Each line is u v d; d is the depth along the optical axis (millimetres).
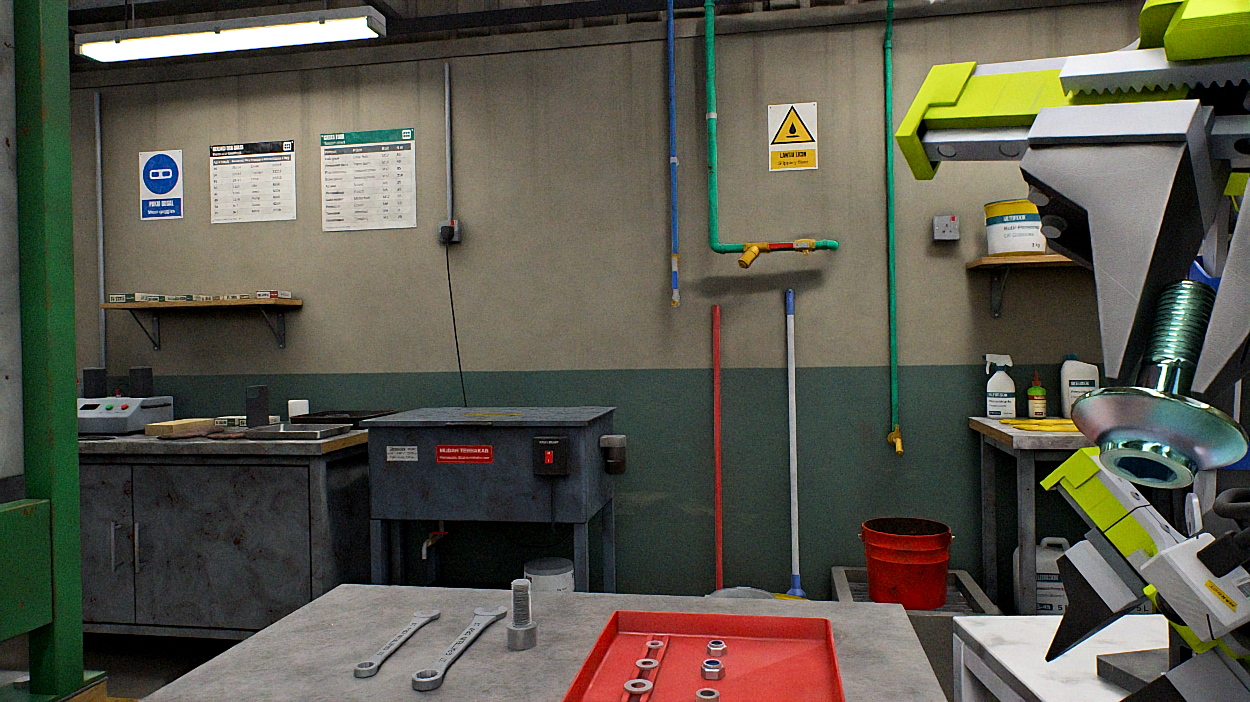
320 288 3504
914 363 3080
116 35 3147
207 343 3601
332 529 2934
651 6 3364
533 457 2668
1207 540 361
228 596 2850
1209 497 608
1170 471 183
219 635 2856
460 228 3386
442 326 3408
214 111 3586
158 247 3640
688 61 3219
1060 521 2995
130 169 3661
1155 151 204
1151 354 192
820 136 3133
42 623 730
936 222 3027
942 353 3062
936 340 3065
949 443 3060
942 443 3064
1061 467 475
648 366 3257
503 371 3364
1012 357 3019
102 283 3672
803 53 3141
